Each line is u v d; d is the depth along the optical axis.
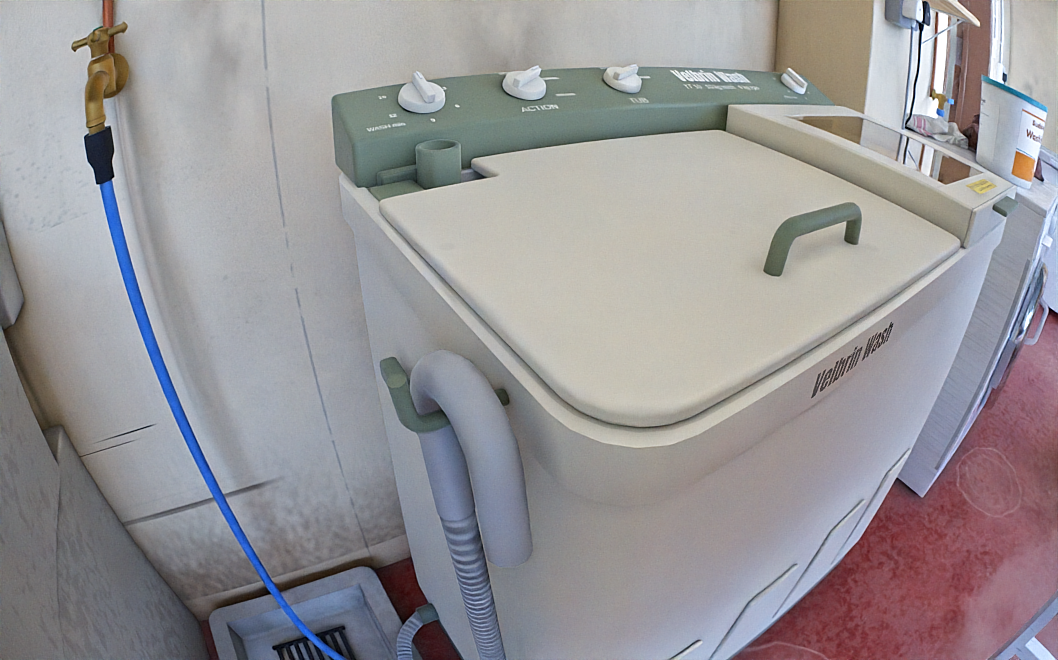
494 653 0.444
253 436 0.795
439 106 0.543
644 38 0.822
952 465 1.248
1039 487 1.078
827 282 0.347
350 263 0.758
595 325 0.301
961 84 2.062
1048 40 1.716
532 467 0.326
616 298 0.324
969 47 1.920
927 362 0.560
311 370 0.801
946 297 0.489
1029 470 1.151
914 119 1.064
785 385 0.287
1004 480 1.148
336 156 0.566
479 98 0.575
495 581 0.480
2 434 0.360
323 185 0.686
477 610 0.407
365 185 0.519
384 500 1.004
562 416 0.264
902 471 1.211
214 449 0.765
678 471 0.265
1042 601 0.730
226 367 0.722
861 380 0.400
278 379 0.777
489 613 0.414
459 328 0.345
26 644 0.231
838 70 0.869
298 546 0.947
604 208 0.441
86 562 0.496
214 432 0.753
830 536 0.665
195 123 0.555
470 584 0.390
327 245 0.728
